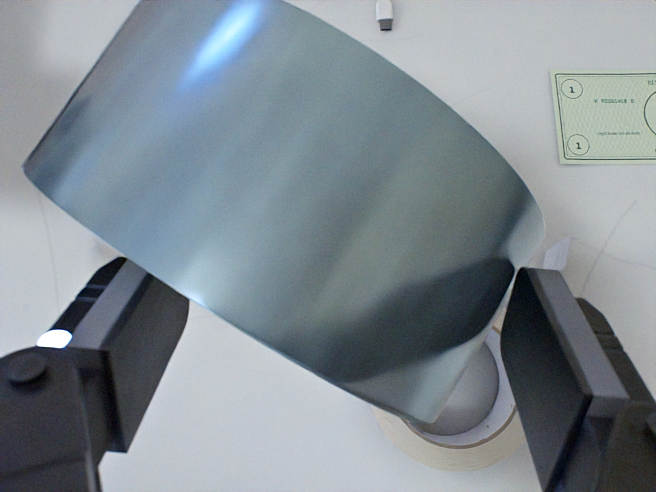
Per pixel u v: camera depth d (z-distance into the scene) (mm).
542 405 92
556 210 343
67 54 386
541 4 377
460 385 322
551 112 359
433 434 316
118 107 94
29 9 397
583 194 345
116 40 108
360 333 89
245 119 86
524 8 377
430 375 101
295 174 85
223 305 83
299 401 324
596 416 79
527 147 354
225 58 89
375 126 86
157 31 97
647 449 68
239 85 87
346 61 87
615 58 365
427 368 99
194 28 93
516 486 308
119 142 90
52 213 359
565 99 358
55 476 54
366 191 86
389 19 375
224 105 87
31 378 70
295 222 84
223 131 86
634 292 329
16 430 64
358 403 322
